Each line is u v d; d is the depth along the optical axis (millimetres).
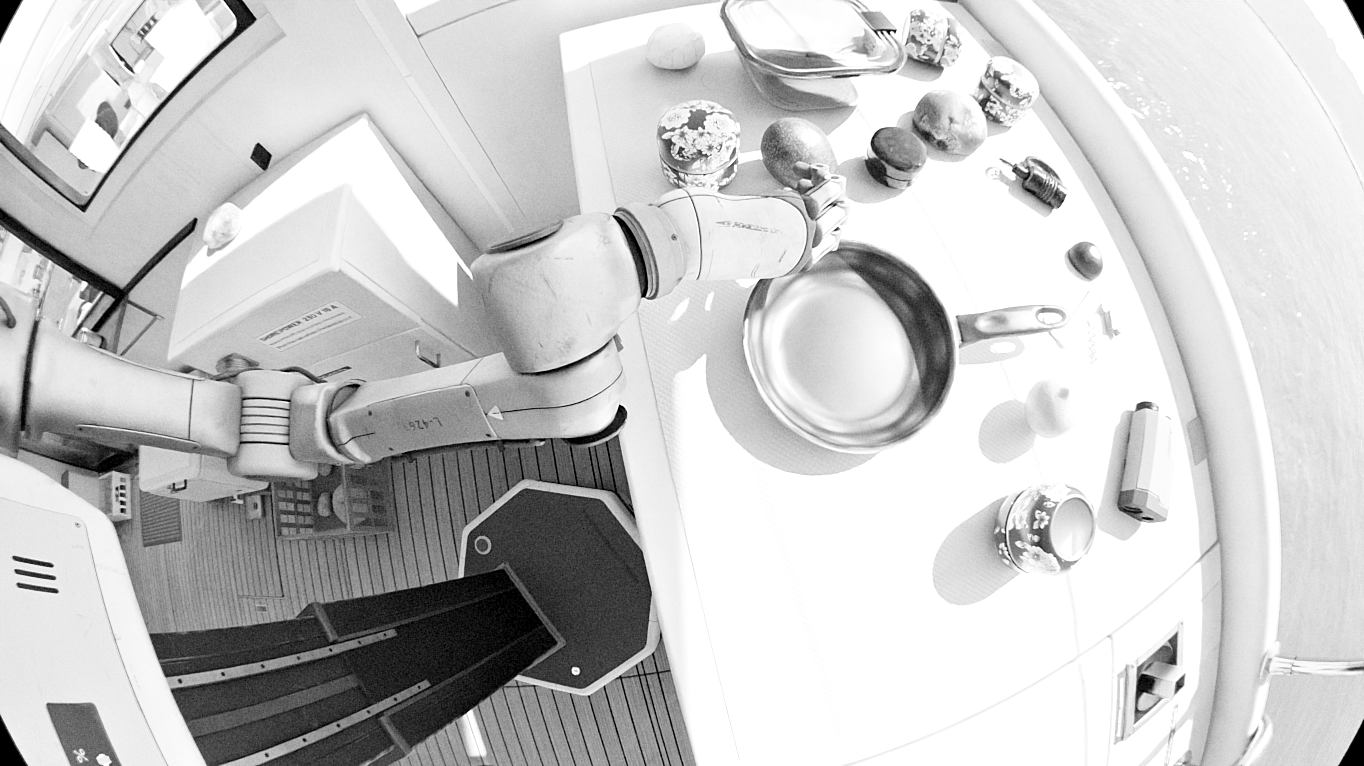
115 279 594
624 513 1097
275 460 305
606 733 1153
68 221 343
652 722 1158
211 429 252
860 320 441
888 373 425
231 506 1420
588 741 1147
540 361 264
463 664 639
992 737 317
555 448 1402
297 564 1340
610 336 284
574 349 266
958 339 399
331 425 315
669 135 422
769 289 432
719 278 328
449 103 713
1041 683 330
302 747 268
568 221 266
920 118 486
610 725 1160
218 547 1371
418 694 494
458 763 1125
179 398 223
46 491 74
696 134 417
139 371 188
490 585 932
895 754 330
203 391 249
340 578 1321
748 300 415
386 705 423
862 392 422
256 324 605
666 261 281
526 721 1171
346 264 587
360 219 633
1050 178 443
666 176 477
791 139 423
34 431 81
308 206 588
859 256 435
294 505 1405
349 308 672
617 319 287
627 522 1083
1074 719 304
